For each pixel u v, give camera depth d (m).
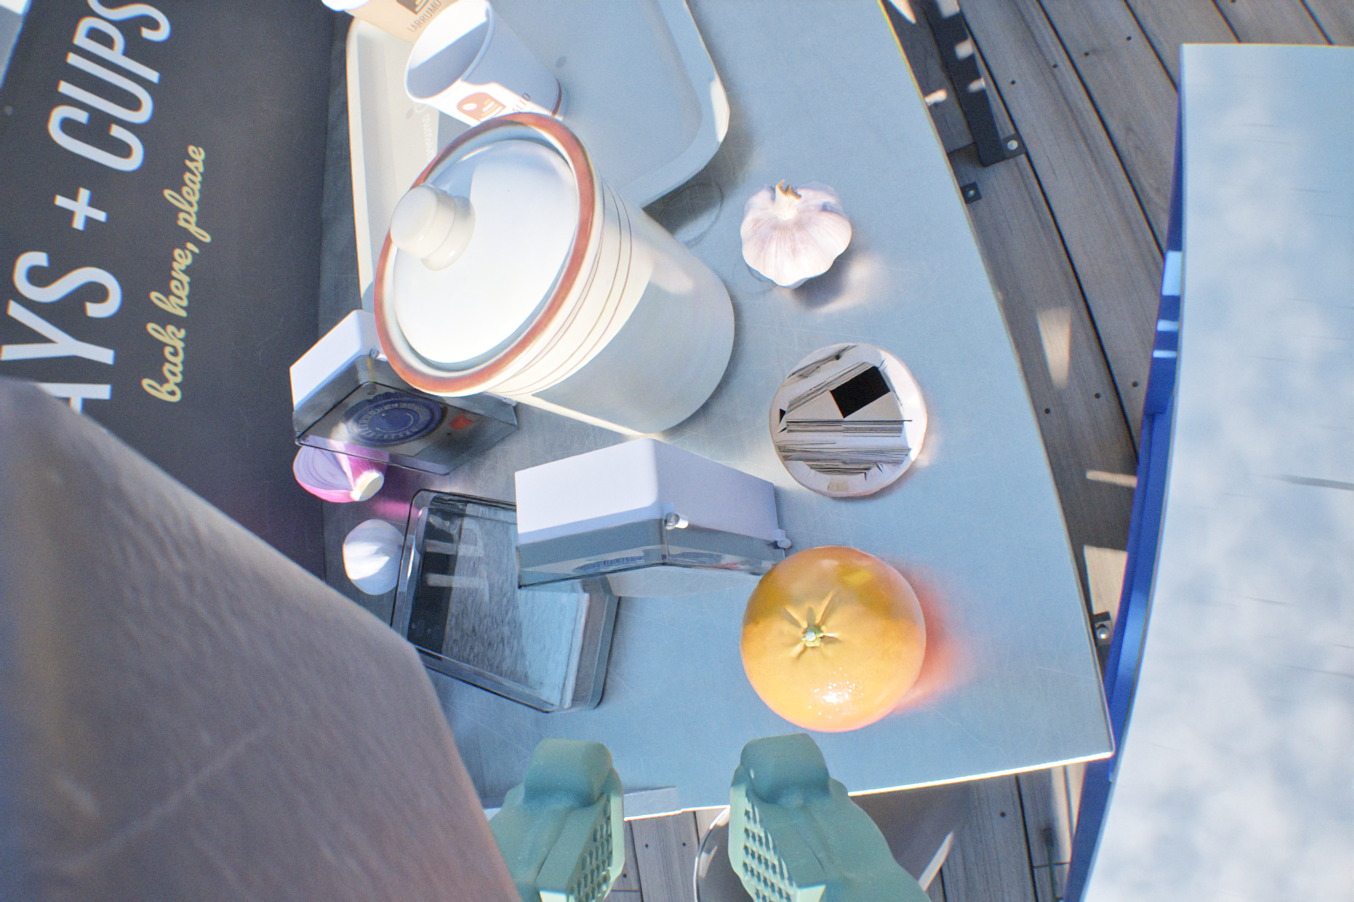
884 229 0.382
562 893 0.116
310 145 0.676
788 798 0.139
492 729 0.469
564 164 0.308
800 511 0.385
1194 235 0.331
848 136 0.401
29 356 0.415
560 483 0.312
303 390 0.424
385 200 0.603
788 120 0.422
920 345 0.364
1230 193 0.323
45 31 0.452
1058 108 1.219
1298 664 0.282
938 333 0.360
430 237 0.291
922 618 0.313
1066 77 1.215
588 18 0.520
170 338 0.510
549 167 0.303
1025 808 1.095
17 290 0.415
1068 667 0.307
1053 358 1.181
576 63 0.517
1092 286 1.158
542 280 0.296
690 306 0.370
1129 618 0.939
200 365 0.528
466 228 0.301
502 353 0.301
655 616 0.420
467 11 0.465
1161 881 0.297
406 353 0.337
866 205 0.390
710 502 0.327
